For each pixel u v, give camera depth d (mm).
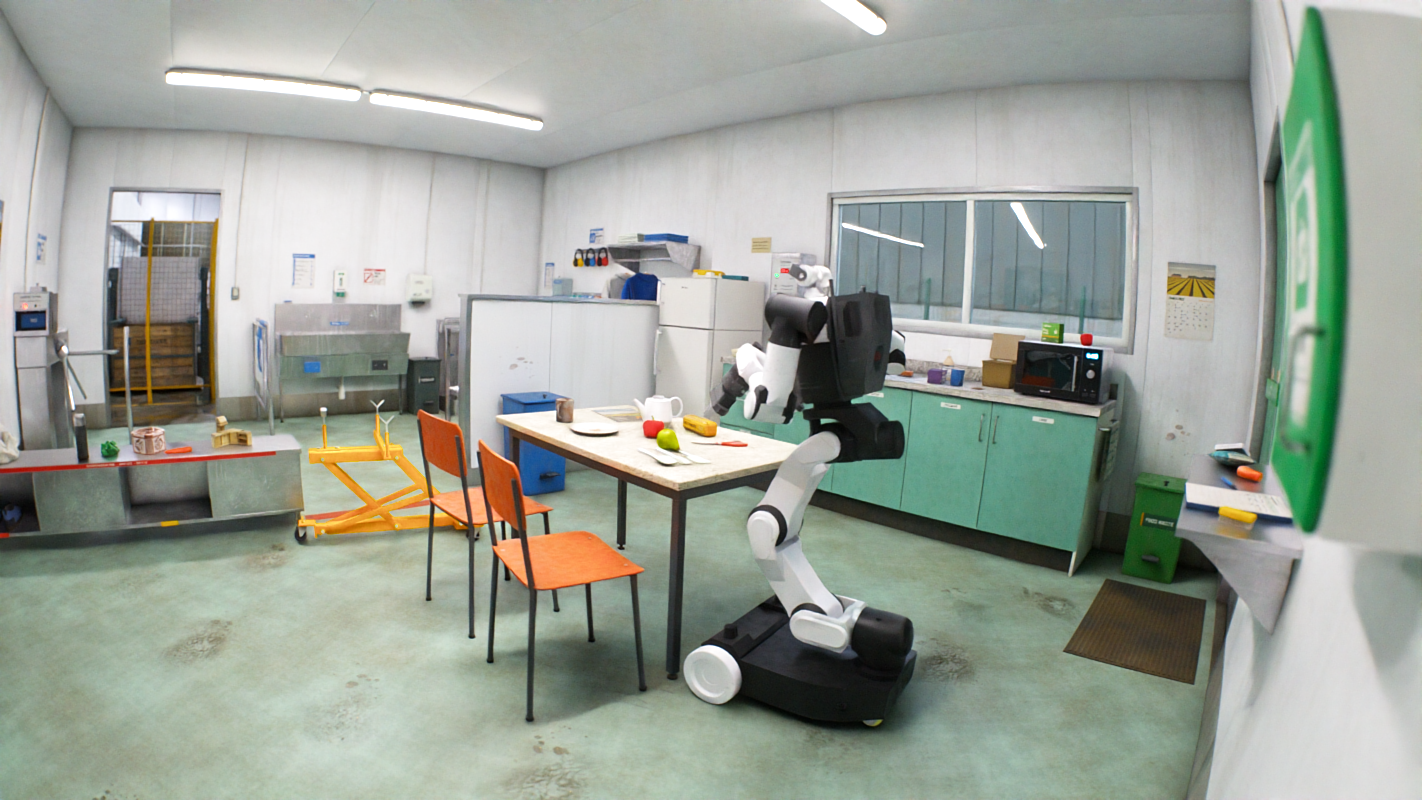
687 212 5679
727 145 5313
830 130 4579
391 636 2084
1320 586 656
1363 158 306
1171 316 2974
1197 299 2855
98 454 2162
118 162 3867
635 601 1938
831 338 1815
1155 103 2915
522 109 4892
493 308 4100
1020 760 1543
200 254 10640
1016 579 2943
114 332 4930
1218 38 2170
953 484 3416
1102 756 1485
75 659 1265
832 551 3372
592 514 3769
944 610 2634
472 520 2184
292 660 1764
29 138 2342
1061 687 1919
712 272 4881
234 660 1651
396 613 2266
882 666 1817
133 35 2288
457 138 5794
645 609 2593
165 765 1048
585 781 1482
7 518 1655
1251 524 986
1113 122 3122
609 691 1953
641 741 1694
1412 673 257
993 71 3378
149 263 5160
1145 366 3105
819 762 1620
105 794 830
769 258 5046
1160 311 3026
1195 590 2580
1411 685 250
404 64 3654
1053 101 3379
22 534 1705
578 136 5830
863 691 1746
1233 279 2694
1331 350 346
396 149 6020
